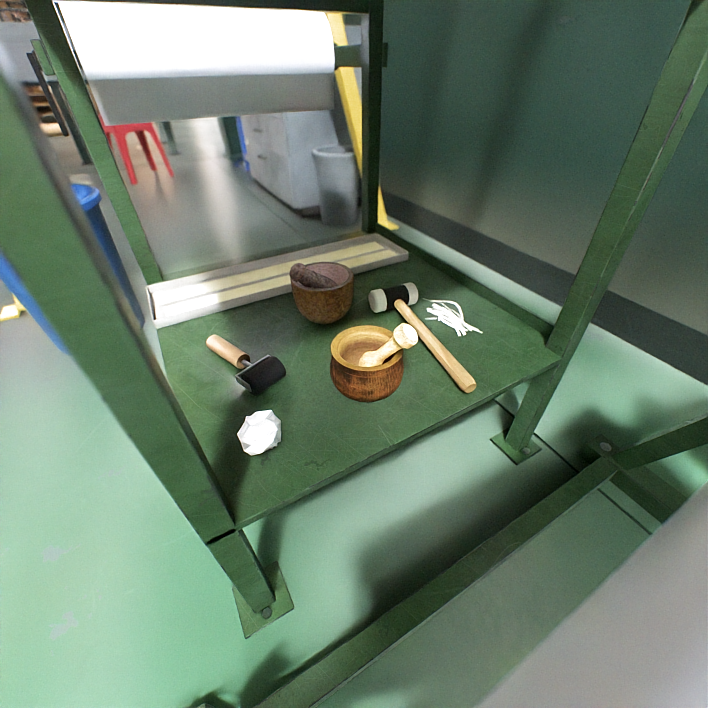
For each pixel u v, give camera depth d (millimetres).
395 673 552
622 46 952
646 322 1127
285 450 507
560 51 1086
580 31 1023
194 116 902
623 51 953
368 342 623
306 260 979
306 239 1914
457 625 600
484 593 636
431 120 1637
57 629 596
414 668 557
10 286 990
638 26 909
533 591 638
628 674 85
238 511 439
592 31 998
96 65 761
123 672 553
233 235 1963
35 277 192
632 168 469
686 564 114
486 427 926
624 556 681
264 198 2492
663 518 719
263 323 754
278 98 973
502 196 1441
